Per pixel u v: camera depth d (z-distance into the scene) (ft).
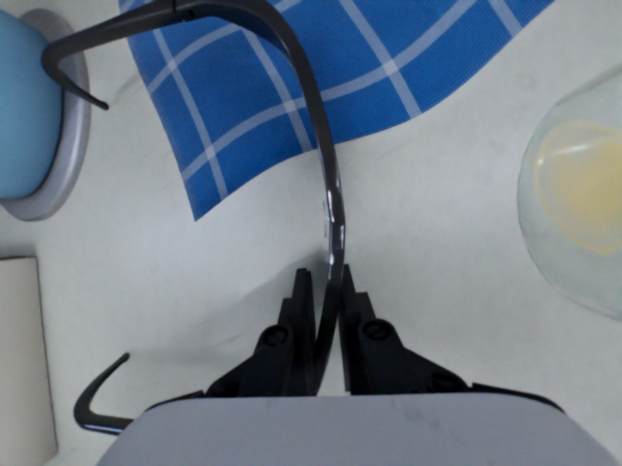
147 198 0.567
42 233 0.676
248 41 0.484
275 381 0.220
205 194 0.520
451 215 0.404
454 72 0.390
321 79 0.447
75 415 0.423
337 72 0.439
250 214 0.500
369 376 0.216
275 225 0.486
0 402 0.579
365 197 0.440
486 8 0.372
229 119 0.499
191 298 0.545
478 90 0.385
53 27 0.600
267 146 0.480
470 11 0.379
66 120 0.593
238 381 0.252
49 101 0.557
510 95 0.373
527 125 0.369
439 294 0.413
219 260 0.523
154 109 0.553
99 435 0.646
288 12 0.460
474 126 0.389
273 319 0.495
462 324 0.405
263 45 0.476
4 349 0.597
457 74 0.389
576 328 0.360
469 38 0.381
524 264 0.377
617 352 0.344
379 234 0.436
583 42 0.342
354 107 0.434
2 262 0.605
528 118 0.368
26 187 0.595
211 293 0.531
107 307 0.615
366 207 0.440
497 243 0.387
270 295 0.495
